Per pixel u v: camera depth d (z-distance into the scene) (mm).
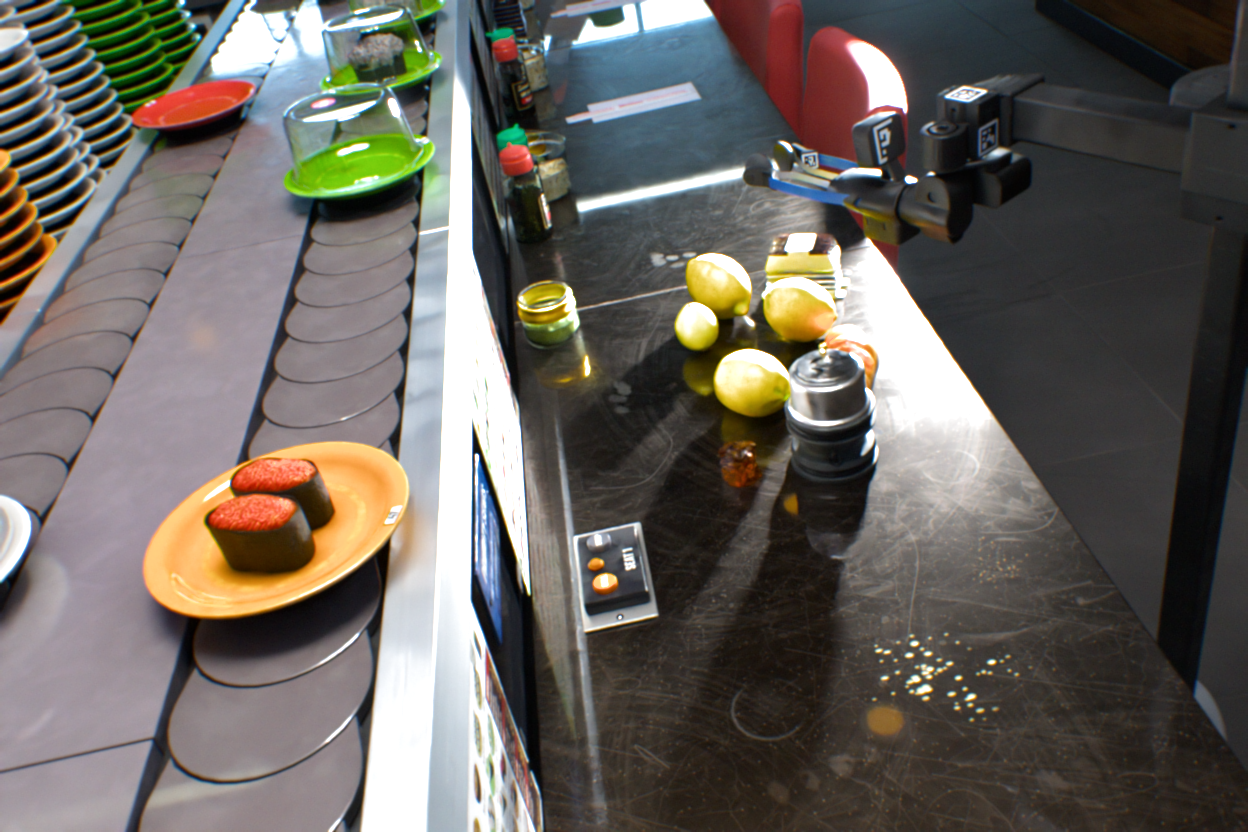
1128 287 2672
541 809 951
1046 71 3858
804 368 1105
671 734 914
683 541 1103
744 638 985
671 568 1074
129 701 582
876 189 1205
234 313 938
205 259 1041
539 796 876
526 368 1425
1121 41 3777
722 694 939
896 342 1332
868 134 1164
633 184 1852
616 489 1189
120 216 1180
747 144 1909
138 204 1201
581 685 973
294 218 1089
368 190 1053
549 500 1193
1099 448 2216
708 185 1798
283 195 1144
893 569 1025
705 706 931
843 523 1086
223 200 1159
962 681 910
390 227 1044
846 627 977
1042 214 3036
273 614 625
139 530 705
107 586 664
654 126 2052
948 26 4407
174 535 654
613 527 1138
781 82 2232
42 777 550
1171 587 1222
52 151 1256
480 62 2202
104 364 908
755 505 1130
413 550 643
